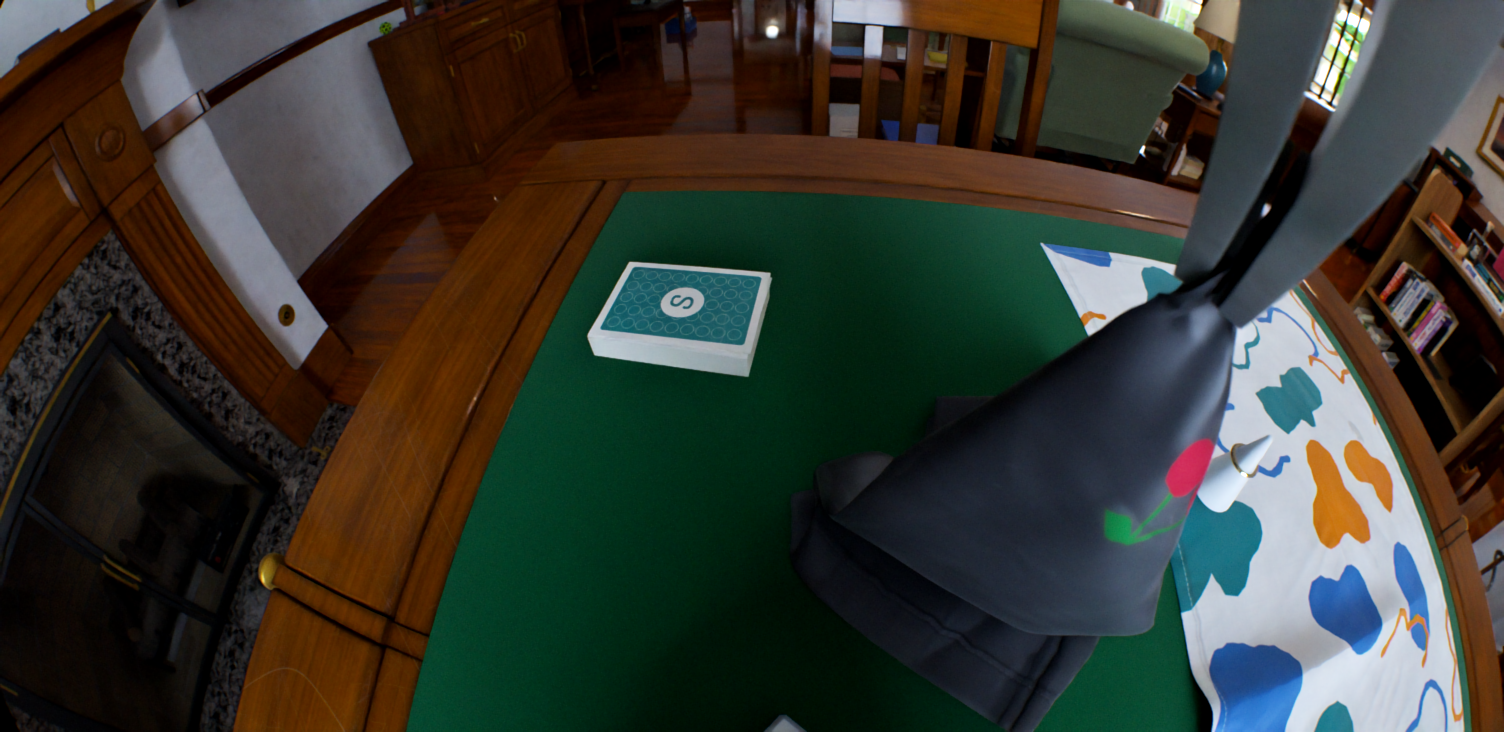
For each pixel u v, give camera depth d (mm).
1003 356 257
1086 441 92
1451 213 479
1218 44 1388
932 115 2468
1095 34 1285
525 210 375
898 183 391
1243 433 208
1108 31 1252
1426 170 1097
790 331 272
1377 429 189
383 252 1706
